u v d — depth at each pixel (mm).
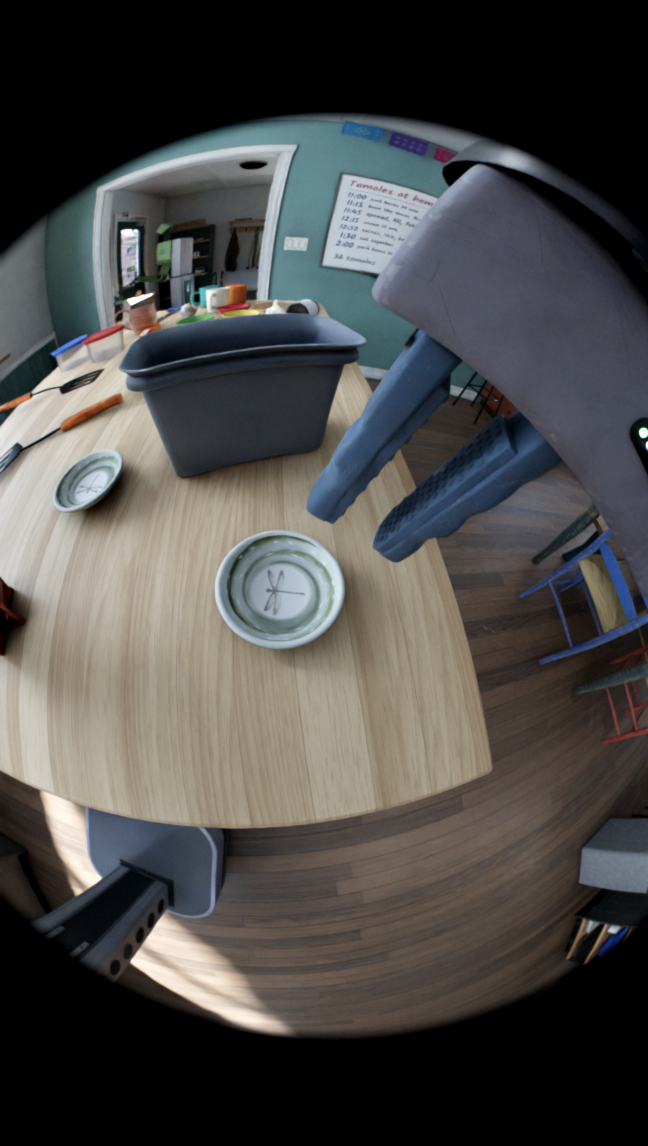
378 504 291
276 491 277
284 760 170
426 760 184
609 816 755
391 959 382
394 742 188
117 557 214
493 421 71
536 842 732
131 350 156
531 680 1143
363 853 714
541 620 1316
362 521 276
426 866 693
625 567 1801
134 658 181
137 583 208
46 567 192
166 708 170
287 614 212
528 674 1155
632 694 1191
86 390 344
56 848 366
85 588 194
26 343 665
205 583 220
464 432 2060
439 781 176
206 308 677
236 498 265
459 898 594
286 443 283
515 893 573
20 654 148
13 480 225
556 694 1125
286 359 181
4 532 191
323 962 365
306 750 176
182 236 1596
